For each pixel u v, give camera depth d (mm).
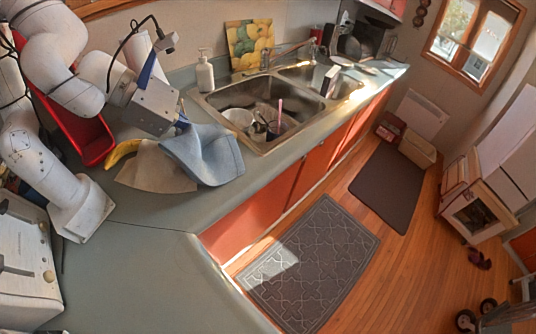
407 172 1559
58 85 143
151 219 340
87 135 420
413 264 981
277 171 452
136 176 380
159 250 301
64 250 250
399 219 1223
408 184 1459
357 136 1475
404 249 1065
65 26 122
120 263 269
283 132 714
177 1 455
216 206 374
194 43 618
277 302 870
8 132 111
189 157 350
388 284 910
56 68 132
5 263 89
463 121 1308
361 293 891
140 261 280
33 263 150
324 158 966
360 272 978
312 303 865
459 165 1145
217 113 578
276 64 870
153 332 201
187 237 325
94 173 396
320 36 973
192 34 585
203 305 248
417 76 1545
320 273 985
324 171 1250
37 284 132
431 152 1658
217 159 434
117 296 227
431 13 1024
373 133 1912
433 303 757
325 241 1124
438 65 1271
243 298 269
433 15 1020
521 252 653
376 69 1098
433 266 945
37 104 302
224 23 639
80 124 385
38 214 227
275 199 762
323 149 821
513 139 514
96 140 449
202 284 272
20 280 102
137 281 255
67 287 202
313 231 1169
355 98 730
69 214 243
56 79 138
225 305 252
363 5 1083
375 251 1067
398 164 1623
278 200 811
